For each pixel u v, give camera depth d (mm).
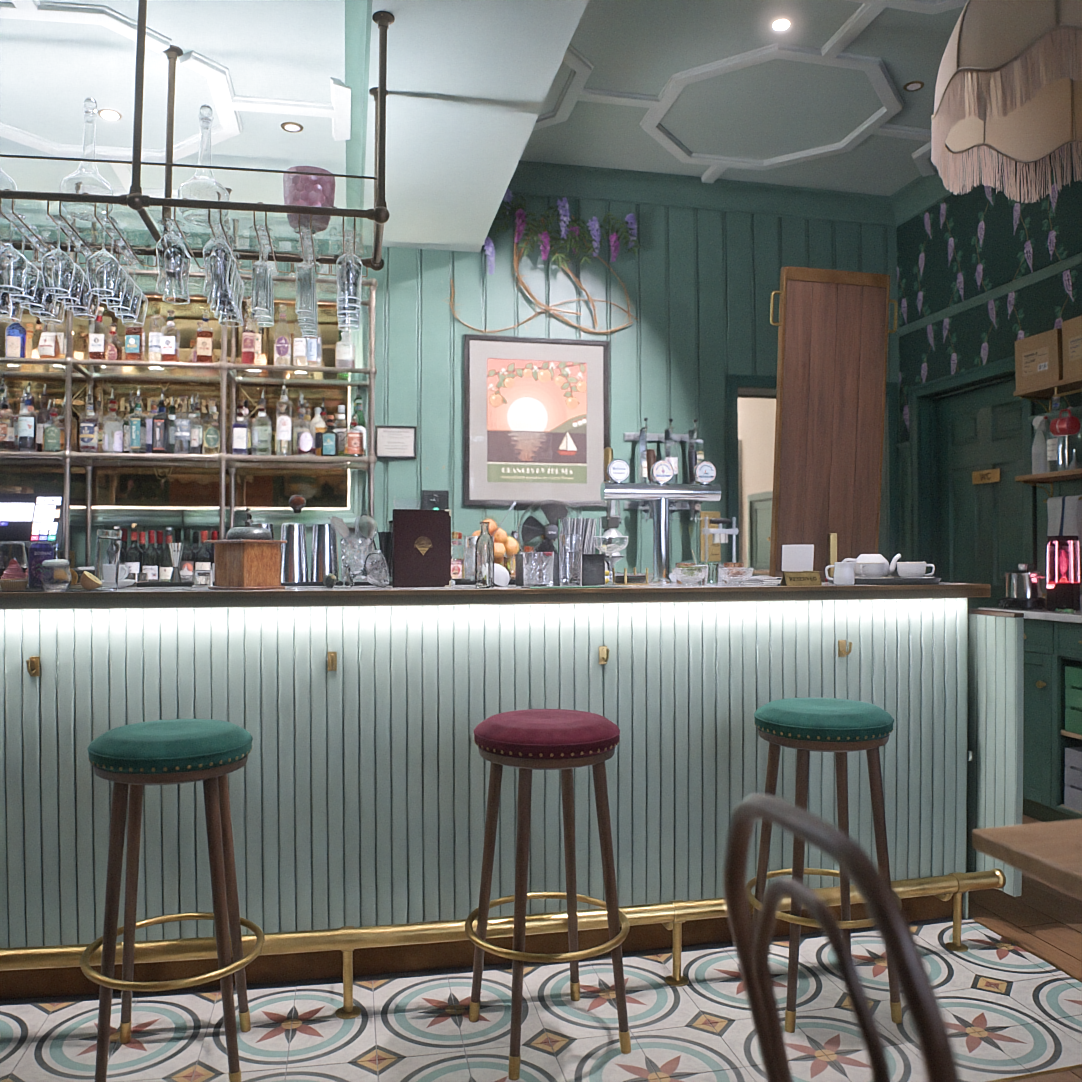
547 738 1972
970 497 4919
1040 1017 2154
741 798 2625
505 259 4912
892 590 2662
